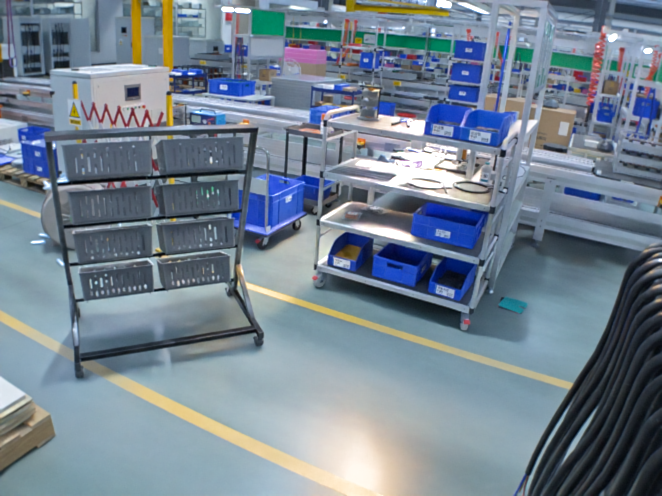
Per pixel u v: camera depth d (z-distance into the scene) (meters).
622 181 4.170
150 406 2.378
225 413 2.384
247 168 2.696
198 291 3.447
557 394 2.666
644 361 0.635
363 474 2.101
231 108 6.414
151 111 5.045
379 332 3.142
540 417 2.489
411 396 2.598
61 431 2.159
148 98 4.977
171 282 2.927
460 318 3.361
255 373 2.684
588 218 4.952
